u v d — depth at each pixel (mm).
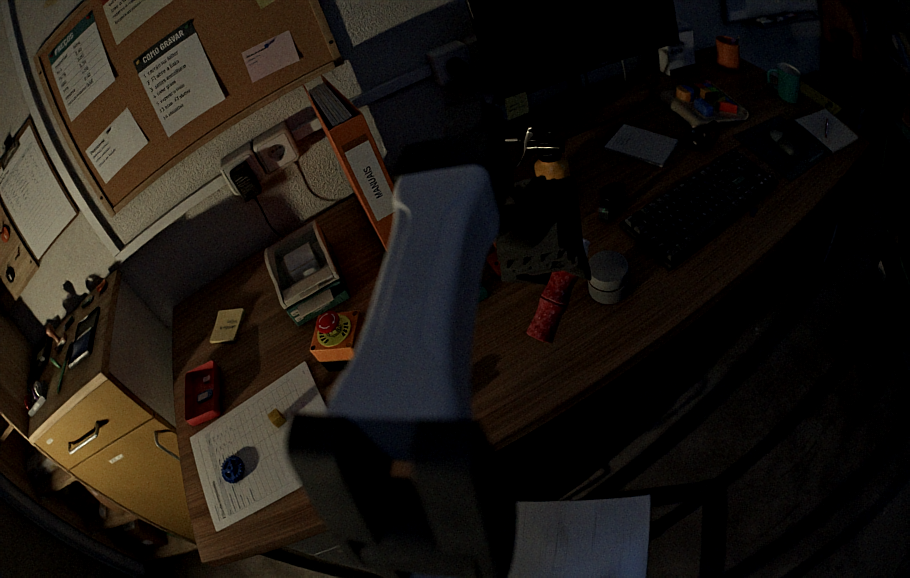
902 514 577
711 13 1151
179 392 795
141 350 846
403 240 276
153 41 611
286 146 885
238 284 961
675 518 1043
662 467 1160
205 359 836
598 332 671
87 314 784
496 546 198
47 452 636
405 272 255
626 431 1269
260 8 696
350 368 220
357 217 995
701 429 1194
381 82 937
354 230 968
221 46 706
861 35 1124
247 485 627
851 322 1189
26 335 753
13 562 331
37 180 588
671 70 1096
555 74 879
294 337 814
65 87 525
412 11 856
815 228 906
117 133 681
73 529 851
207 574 1169
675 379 1328
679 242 710
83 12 443
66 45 462
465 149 325
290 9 728
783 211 714
